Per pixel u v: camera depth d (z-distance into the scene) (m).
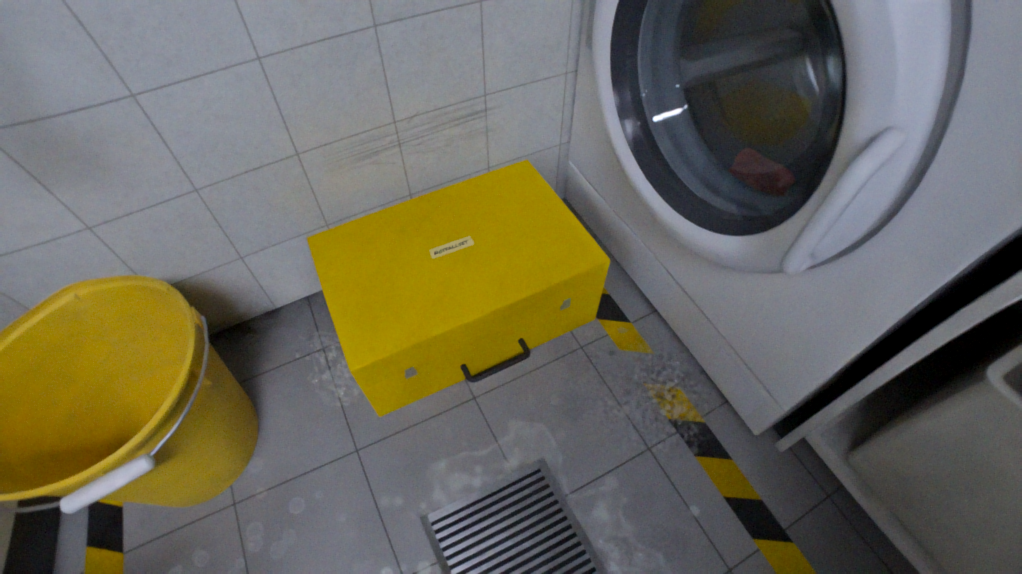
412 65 0.645
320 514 0.655
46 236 0.566
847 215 0.389
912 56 0.306
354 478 0.686
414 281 0.688
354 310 0.660
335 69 0.598
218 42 0.507
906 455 0.518
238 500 0.663
